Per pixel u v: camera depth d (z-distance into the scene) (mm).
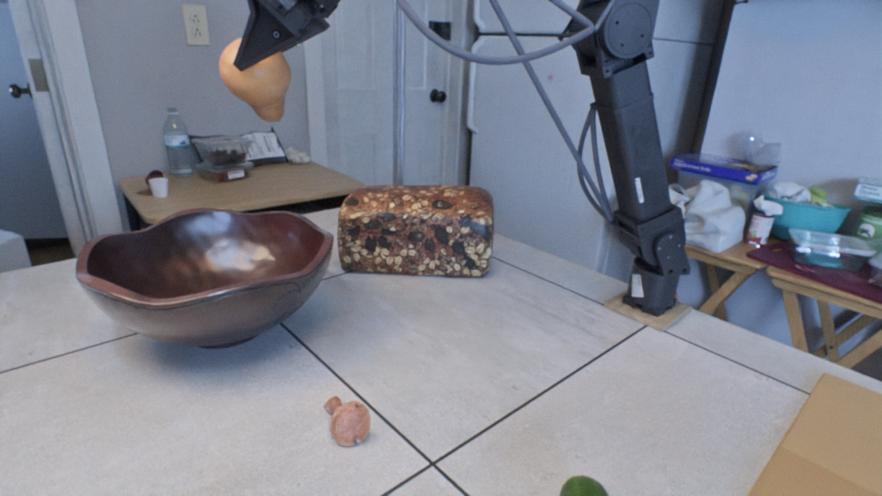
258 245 687
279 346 580
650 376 555
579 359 580
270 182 1516
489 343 604
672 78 1923
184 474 404
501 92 2083
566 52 1828
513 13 1951
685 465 435
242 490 392
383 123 2242
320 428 459
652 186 596
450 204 742
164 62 1495
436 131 2480
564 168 1951
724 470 431
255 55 473
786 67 1603
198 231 669
